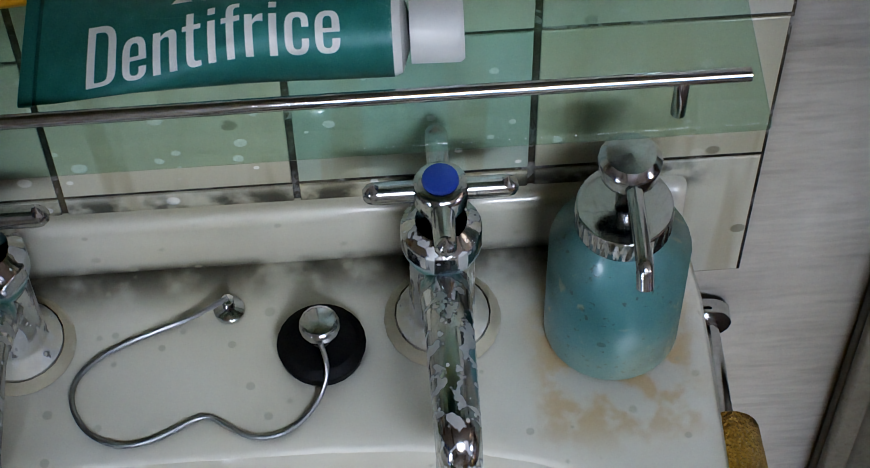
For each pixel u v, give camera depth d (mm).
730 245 1056
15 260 930
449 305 912
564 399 983
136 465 974
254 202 994
